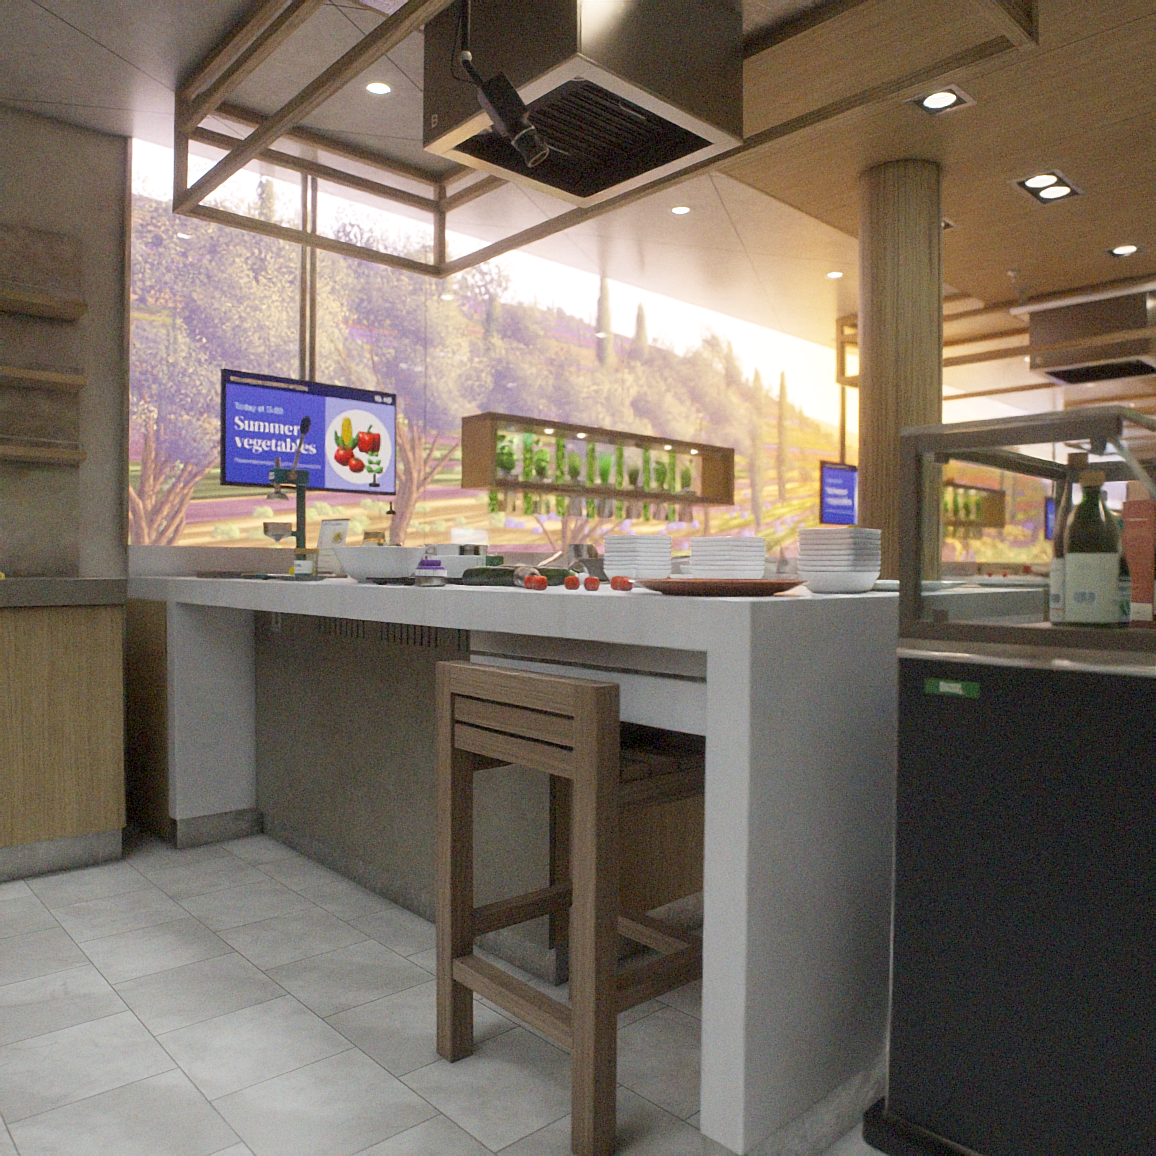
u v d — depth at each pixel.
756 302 5.481
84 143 3.258
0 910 2.457
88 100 3.058
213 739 3.108
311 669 2.881
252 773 3.205
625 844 2.207
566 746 1.509
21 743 2.661
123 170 3.354
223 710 3.130
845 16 2.342
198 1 2.515
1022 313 5.233
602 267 4.861
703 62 2.318
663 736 1.742
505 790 2.152
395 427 3.841
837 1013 1.471
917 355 3.278
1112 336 4.618
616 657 1.567
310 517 3.876
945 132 3.055
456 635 2.293
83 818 2.781
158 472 3.444
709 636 1.340
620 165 2.696
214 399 3.584
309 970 2.134
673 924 2.341
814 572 1.600
